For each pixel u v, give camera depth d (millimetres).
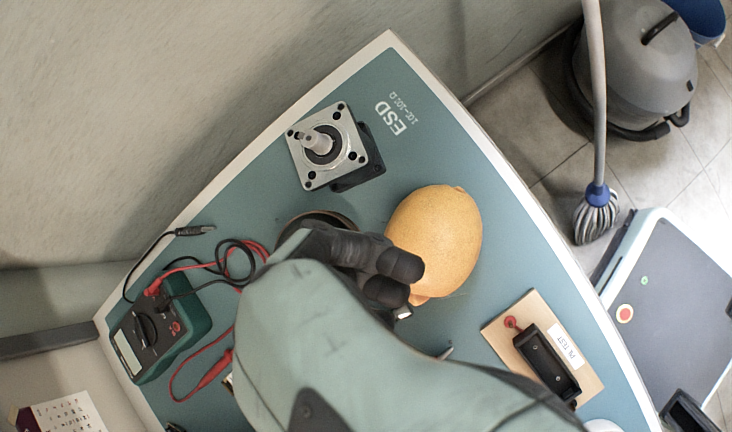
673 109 663
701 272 705
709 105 875
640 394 274
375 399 70
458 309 331
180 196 648
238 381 110
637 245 777
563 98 1063
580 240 995
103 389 448
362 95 359
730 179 855
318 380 78
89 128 365
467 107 1156
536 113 1092
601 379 287
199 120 504
